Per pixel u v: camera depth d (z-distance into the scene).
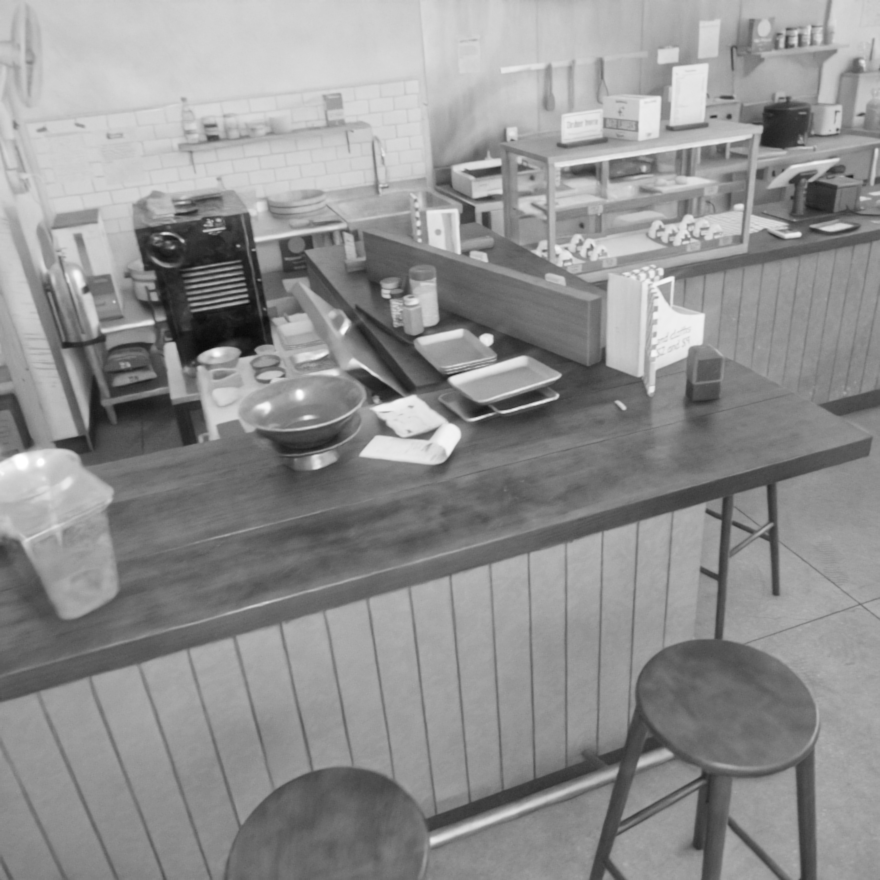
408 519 1.505
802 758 1.346
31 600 1.376
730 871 1.956
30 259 3.705
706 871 1.430
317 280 3.123
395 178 4.955
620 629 1.970
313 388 1.784
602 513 1.487
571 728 2.070
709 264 3.202
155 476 1.723
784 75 5.540
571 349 2.082
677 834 2.052
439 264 2.452
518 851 2.044
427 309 2.308
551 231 2.930
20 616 1.340
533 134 5.105
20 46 3.530
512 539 1.442
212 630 1.311
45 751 1.566
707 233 3.278
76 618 1.324
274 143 4.636
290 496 1.609
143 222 2.663
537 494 1.547
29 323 3.822
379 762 1.888
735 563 2.983
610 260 3.094
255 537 1.491
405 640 1.753
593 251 3.142
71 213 4.251
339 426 1.631
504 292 2.234
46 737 1.553
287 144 4.661
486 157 5.086
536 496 1.541
